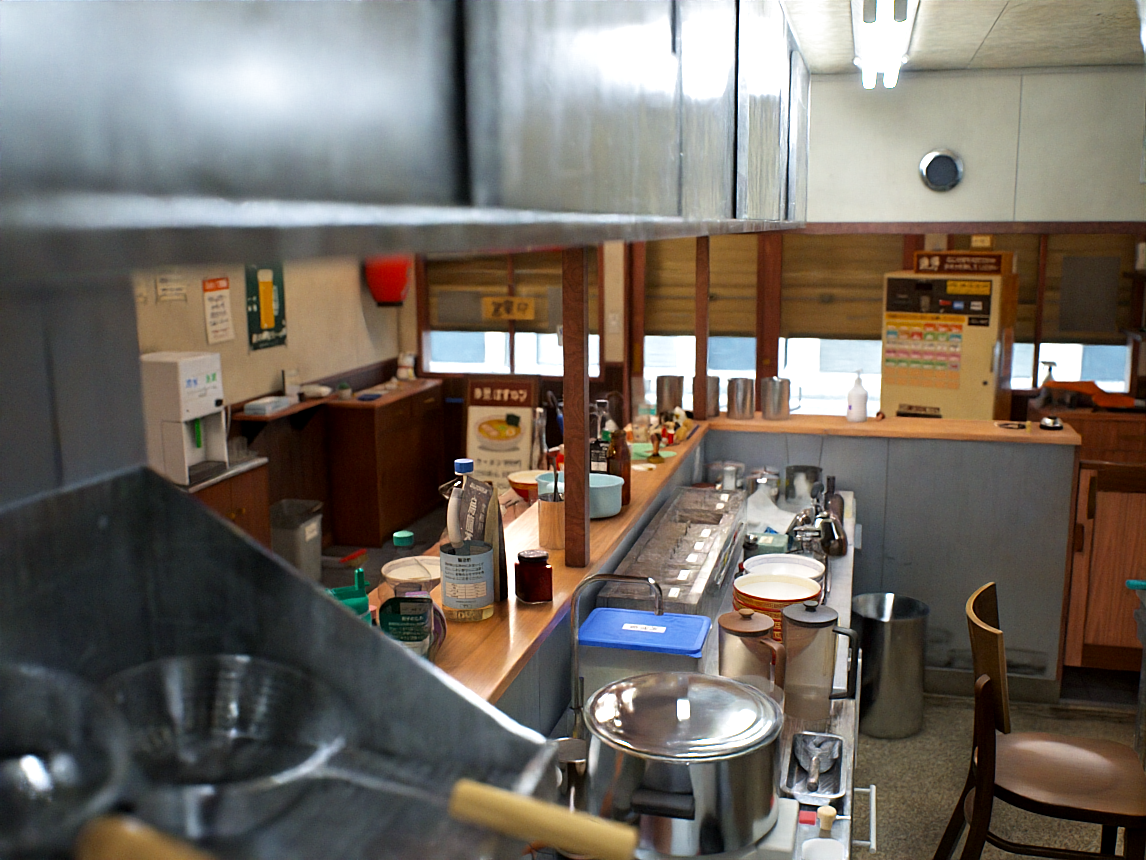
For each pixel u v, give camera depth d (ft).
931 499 13.340
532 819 2.322
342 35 1.667
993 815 10.883
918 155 12.669
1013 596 13.286
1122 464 12.704
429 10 1.988
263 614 2.946
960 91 12.424
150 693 3.030
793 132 10.590
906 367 18.872
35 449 2.619
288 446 18.748
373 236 1.582
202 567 2.971
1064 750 9.163
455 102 2.132
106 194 1.142
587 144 2.802
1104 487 12.795
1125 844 8.255
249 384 17.468
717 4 5.583
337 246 1.476
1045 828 10.626
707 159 5.443
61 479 2.712
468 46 2.187
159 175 1.250
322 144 1.622
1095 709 13.227
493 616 7.024
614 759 5.174
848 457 13.517
